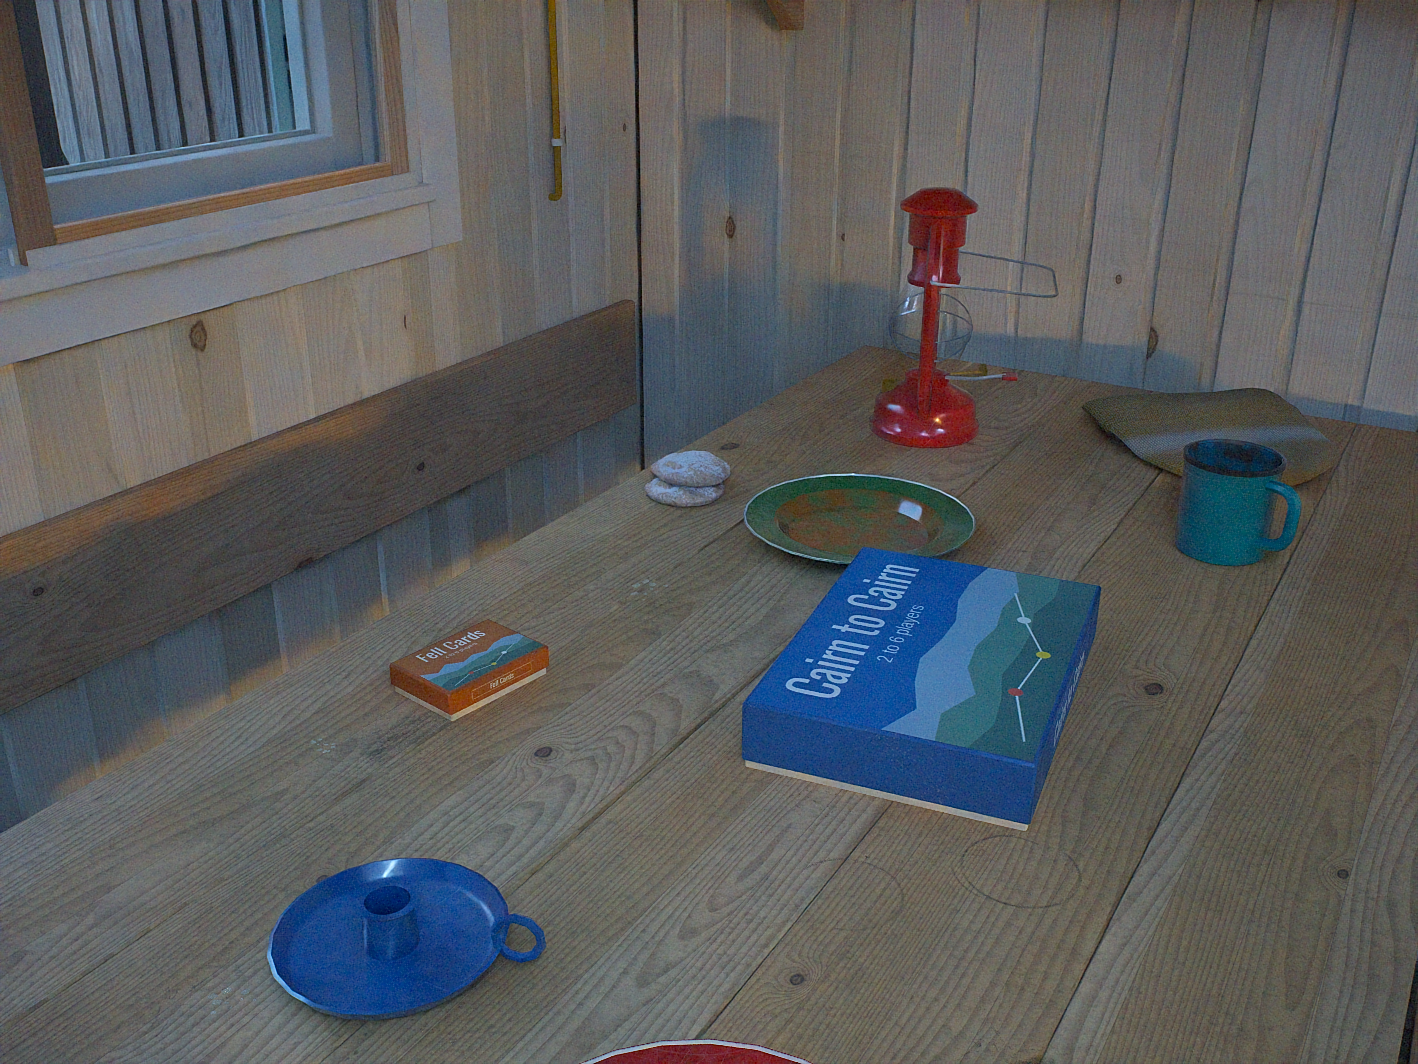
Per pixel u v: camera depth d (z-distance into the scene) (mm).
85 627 1344
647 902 797
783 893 805
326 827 862
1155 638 1094
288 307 1512
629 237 2055
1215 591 1172
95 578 1342
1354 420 1664
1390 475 1421
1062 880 817
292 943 755
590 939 768
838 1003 723
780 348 2033
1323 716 987
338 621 1684
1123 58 1650
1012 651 968
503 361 1821
